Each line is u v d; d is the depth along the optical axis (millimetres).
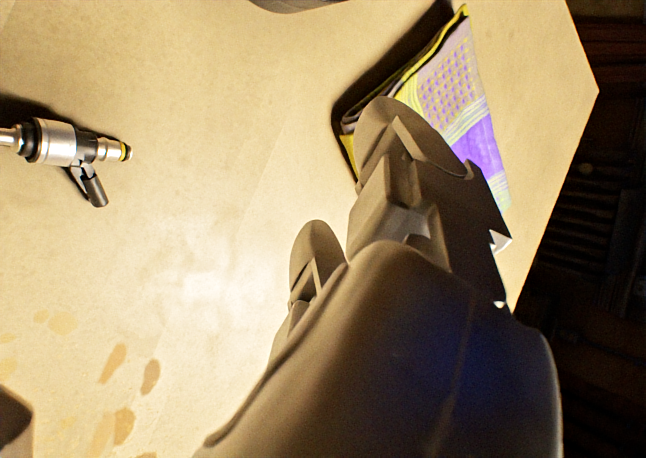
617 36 1639
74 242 218
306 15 275
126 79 216
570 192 1955
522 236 573
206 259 270
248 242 288
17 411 56
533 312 2288
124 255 236
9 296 205
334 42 294
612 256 1906
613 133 1980
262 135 275
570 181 1943
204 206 260
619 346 2111
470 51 363
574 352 2241
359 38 308
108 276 233
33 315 214
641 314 2047
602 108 1991
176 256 256
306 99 290
